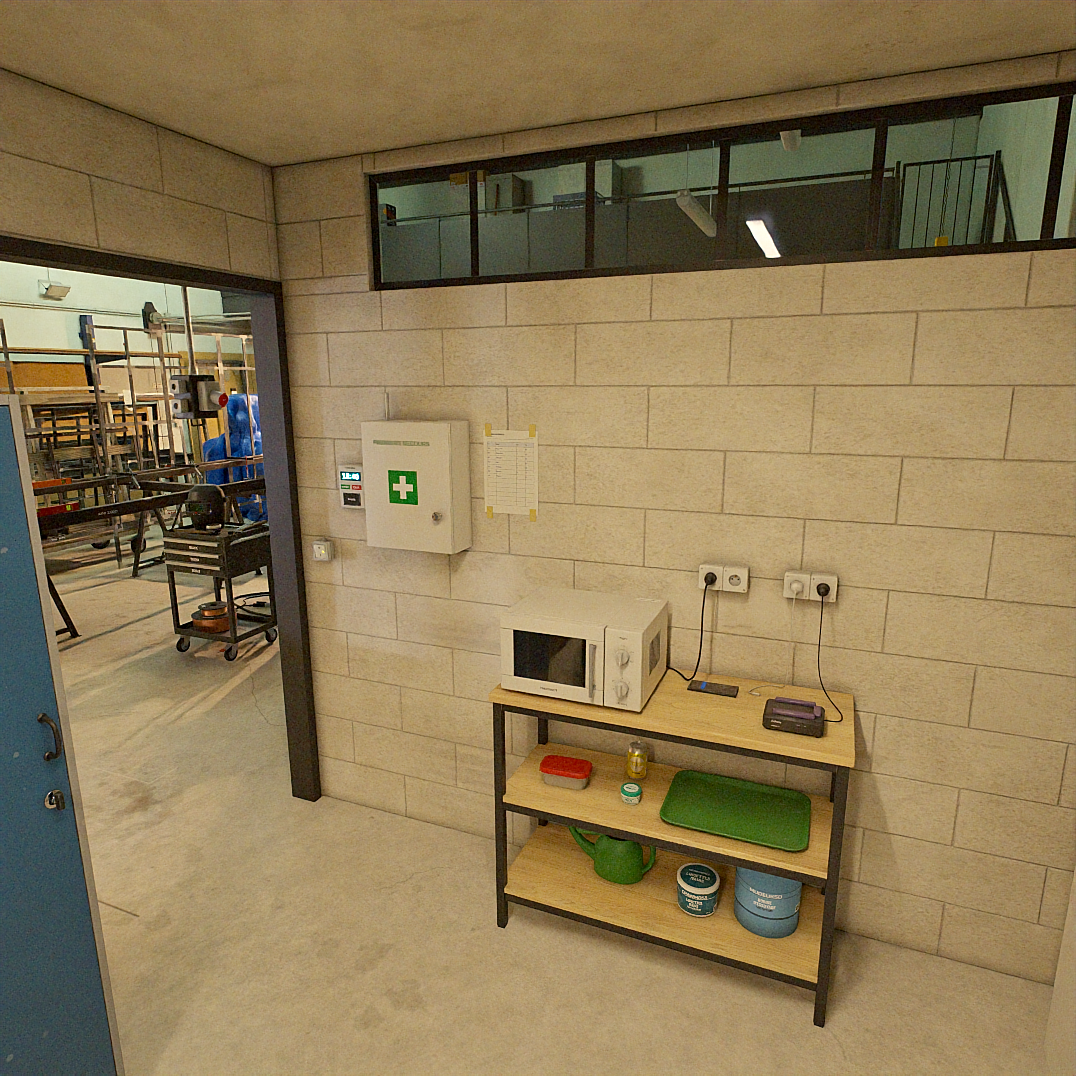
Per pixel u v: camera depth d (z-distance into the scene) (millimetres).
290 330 2802
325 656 3072
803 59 1804
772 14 1579
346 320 2696
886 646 2195
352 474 2777
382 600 2895
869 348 2050
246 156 2561
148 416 10197
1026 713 2085
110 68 1834
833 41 1708
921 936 2333
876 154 1980
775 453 2208
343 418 2790
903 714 2216
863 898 2382
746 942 2180
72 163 2006
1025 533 1999
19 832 1515
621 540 2454
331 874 2729
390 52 1753
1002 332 1922
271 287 2715
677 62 1817
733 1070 1949
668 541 2391
